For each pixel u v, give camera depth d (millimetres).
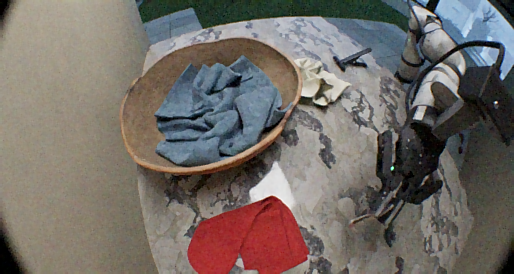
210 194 276
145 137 263
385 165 160
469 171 808
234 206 267
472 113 71
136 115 257
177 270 192
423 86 169
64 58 168
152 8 2979
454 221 205
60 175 130
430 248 186
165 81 324
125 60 530
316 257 219
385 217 147
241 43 364
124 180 339
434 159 139
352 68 502
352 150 334
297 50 532
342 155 327
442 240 187
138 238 278
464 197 236
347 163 317
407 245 207
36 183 70
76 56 213
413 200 138
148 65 474
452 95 102
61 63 159
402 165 151
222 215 251
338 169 310
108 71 381
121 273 156
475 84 51
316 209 267
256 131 254
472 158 884
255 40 354
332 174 304
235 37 355
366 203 270
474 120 71
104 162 278
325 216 260
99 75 325
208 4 2846
